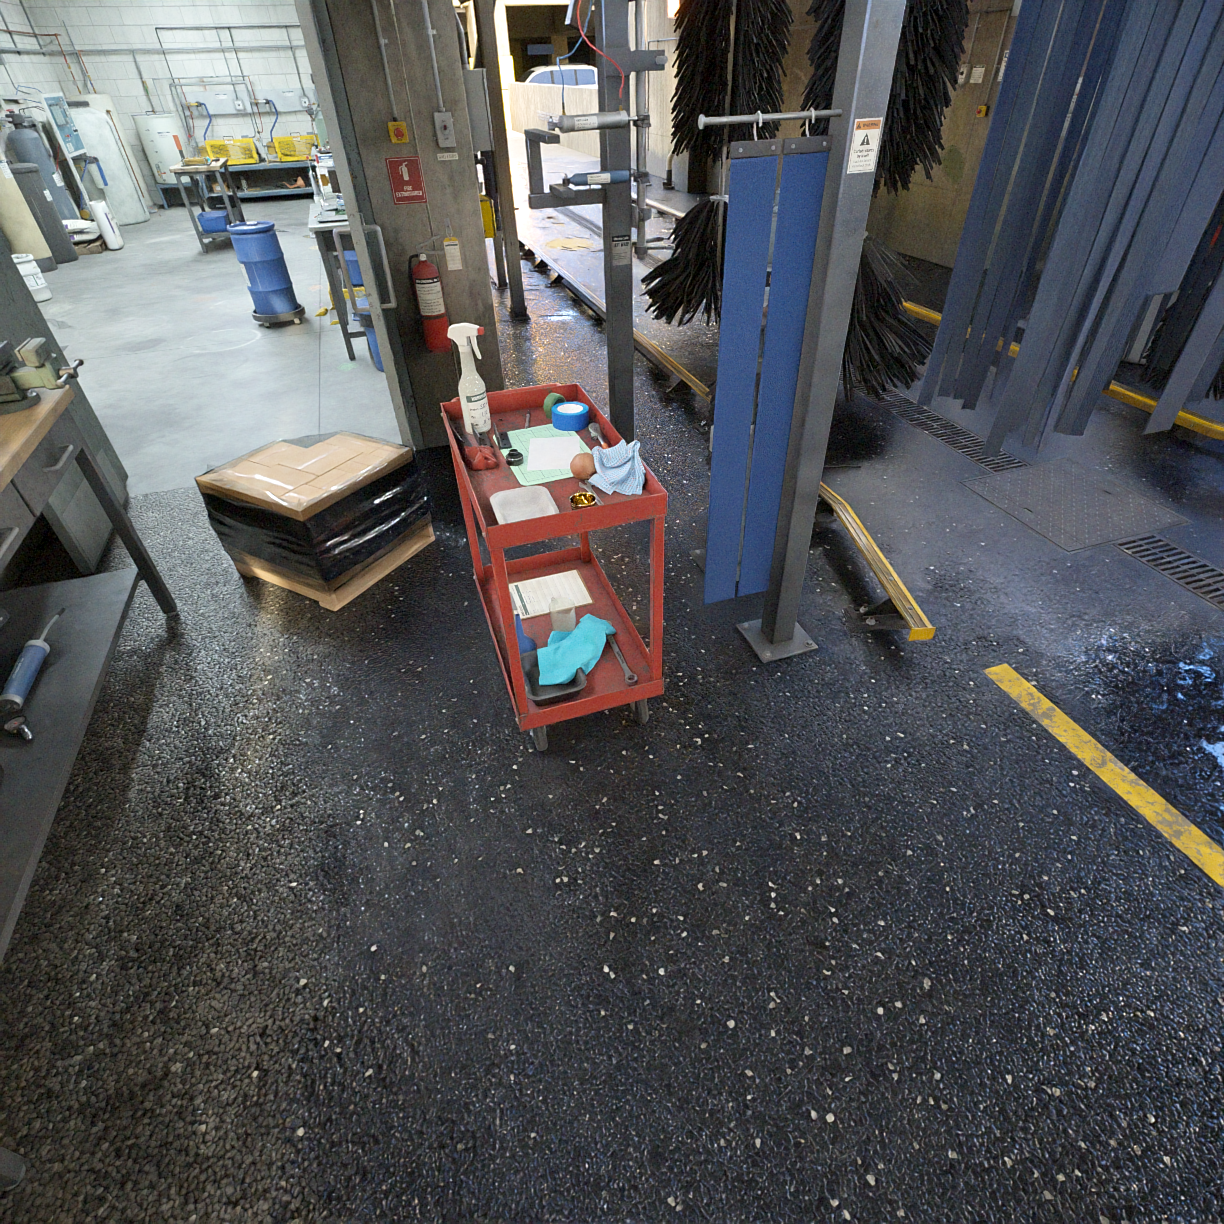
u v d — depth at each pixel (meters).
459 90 2.998
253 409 4.415
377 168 3.068
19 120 8.010
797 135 8.475
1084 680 2.323
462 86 2.993
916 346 3.789
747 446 1.991
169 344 5.531
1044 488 3.333
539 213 9.847
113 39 10.243
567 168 13.875
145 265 7.858
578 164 14.354
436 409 3.781
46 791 1.814
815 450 2.024
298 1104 1.437
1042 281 1.789
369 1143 1.381
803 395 1.931
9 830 1.723
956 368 2.257
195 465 3.804
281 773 2.115
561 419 2.088
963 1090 1.422
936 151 3.342
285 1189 1.330
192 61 10.635
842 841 1.875
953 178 6.438
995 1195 1.292
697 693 2.328
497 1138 1.381
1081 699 2.256
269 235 5.444
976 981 1.586
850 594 2.728
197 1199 1.322
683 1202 1.296
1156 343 3.836
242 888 1.820
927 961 1.623
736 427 1.941
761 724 2.211
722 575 2.263
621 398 3.284
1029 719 2.195
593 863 1.846
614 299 2.999
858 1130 1.374
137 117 10.383
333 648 2.565
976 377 2.307
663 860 1.846
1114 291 1.872
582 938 1.689
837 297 1.756
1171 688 2.283
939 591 2.726
